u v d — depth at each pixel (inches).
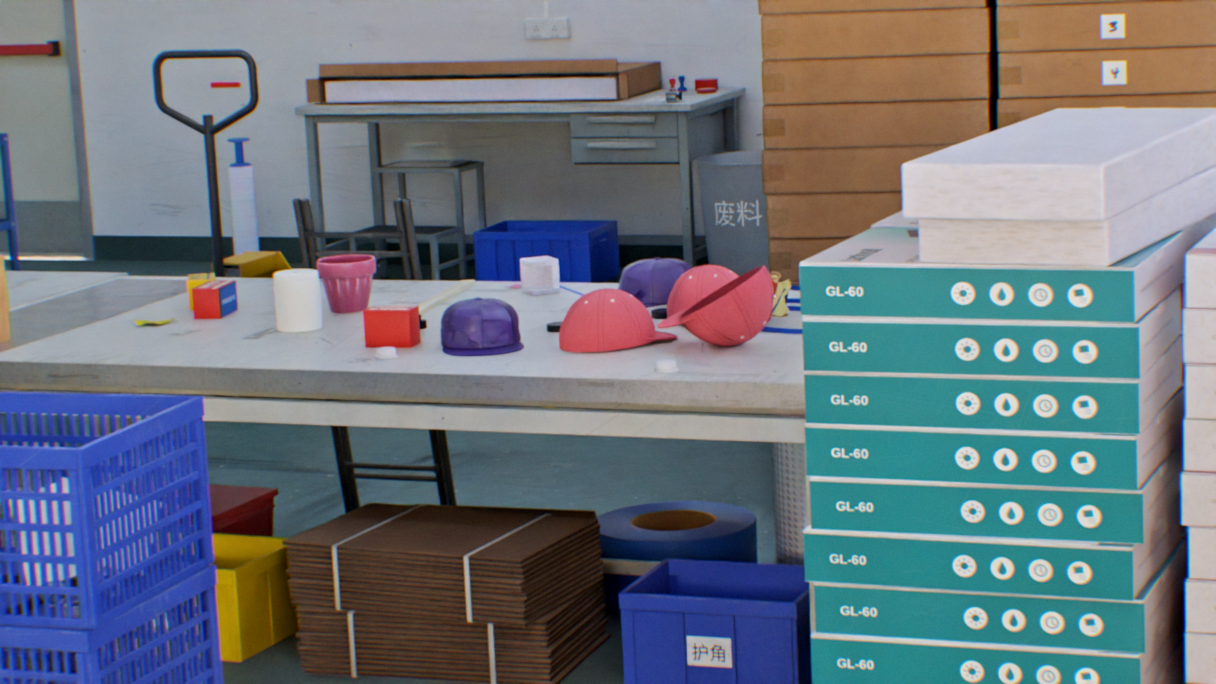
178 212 501.40
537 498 303.97
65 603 178.10
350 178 486.91
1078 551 162.65
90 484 171.01
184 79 495.77
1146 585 165.30
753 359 226.92
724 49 456.30
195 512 184.85
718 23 455.85
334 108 454.96
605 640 247.30
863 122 285.11
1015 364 162.11
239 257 363.46
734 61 456.03
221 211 497.99
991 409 163.36
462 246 459.93
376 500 306.73
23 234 515.95
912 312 164.11
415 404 230.11
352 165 486.28
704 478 309.74
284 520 299.41
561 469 317.75
